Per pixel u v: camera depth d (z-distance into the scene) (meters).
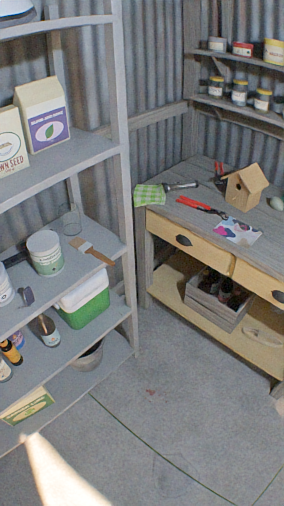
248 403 1.458
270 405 1.425
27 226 1.229
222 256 1.236
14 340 1.184
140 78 1.286
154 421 1.434
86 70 1.065
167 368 1.683
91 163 0.813
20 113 0.765
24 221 1.202
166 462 1.242
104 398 1.550
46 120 0.818
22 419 1.301
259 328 1.600
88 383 1.509
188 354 1.745
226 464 1.194
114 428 1.408
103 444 1.335
